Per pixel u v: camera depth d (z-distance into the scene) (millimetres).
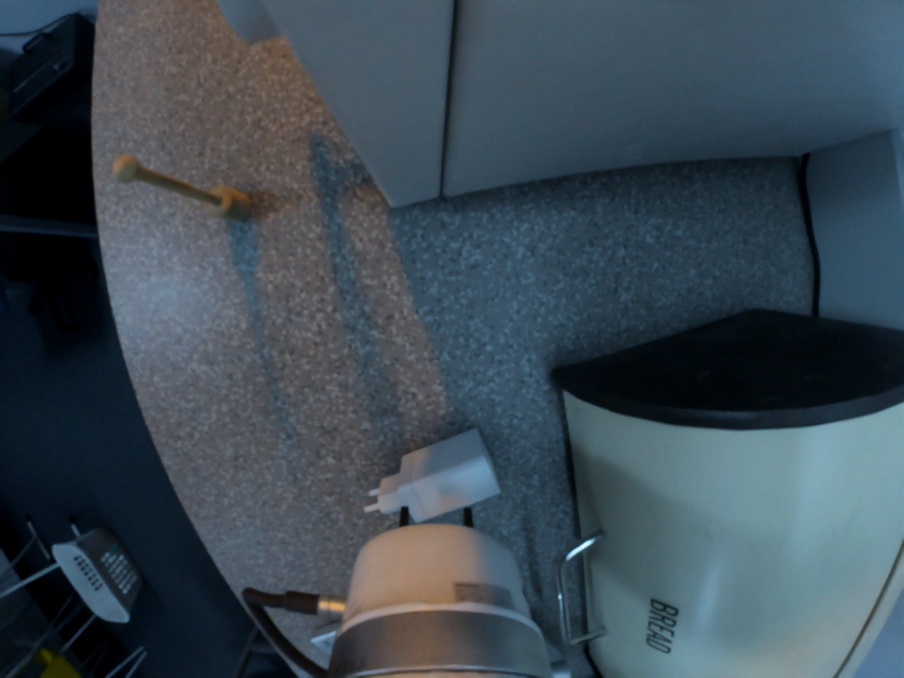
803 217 232
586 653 275
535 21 53
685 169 222
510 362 234
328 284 222
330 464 238
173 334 220
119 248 208
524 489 248
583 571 264
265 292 220
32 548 1208
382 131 94
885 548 92
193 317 219
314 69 56
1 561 1068
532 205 222
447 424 238
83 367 1092
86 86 623
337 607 113
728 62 68
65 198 988
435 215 220
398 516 246
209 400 228
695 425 132
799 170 226
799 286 240
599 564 217
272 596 114
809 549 105
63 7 478
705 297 236
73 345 1076
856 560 95
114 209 204
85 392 1106
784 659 114
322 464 238
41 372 1078
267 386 229
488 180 182
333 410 233
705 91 89
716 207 227
